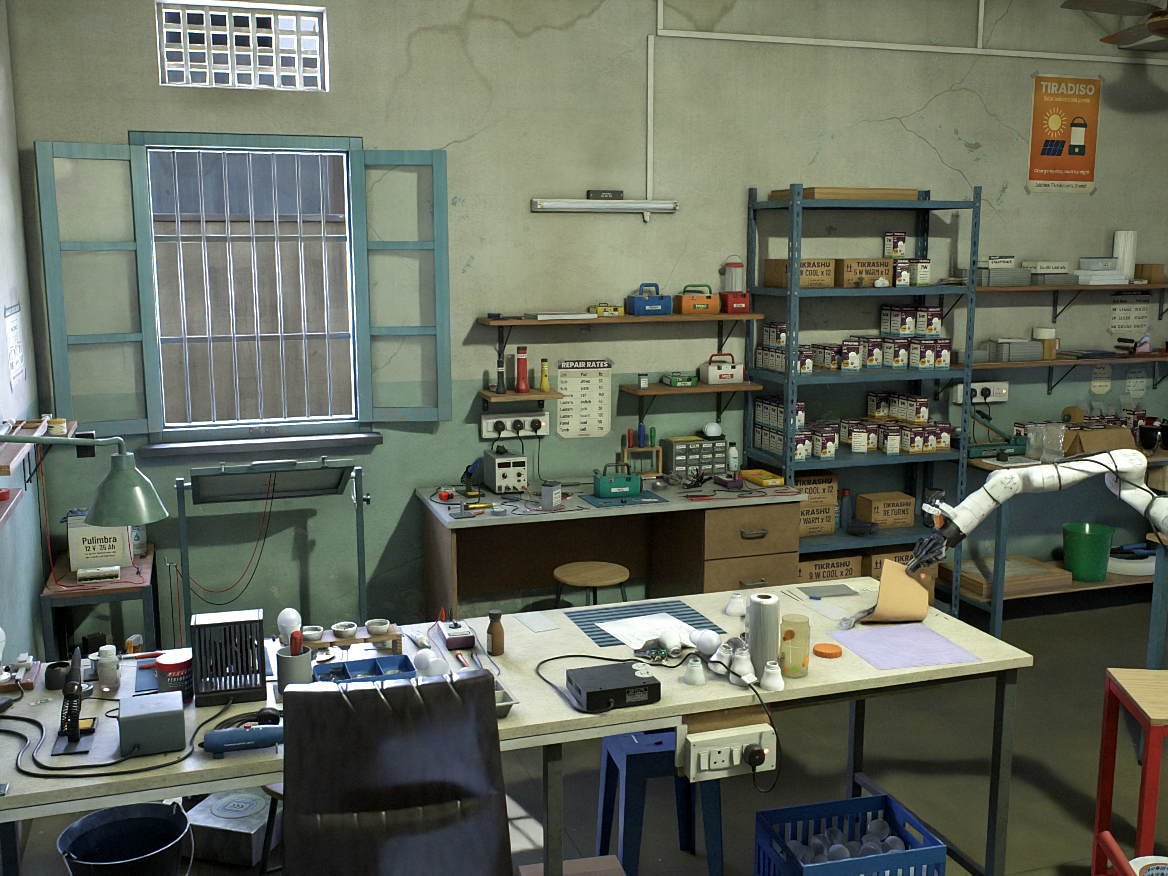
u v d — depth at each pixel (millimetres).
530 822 3550
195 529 4507
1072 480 3007
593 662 2767
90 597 3835
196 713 2471
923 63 5191
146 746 2257
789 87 5004
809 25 4988
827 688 2630
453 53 4532
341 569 4715
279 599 4654
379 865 2073
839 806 3221
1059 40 5397
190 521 4496
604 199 4788
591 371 4921
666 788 3770
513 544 4879
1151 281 5556
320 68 4474
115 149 4142
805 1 4964
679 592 4802
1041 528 5814
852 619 3026
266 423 4566
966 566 5466
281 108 4363
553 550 4941
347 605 4747
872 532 5148
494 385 4739
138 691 2591
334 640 2711
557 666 2741
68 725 2312
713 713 2559
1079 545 5401
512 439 4859
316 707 2106
